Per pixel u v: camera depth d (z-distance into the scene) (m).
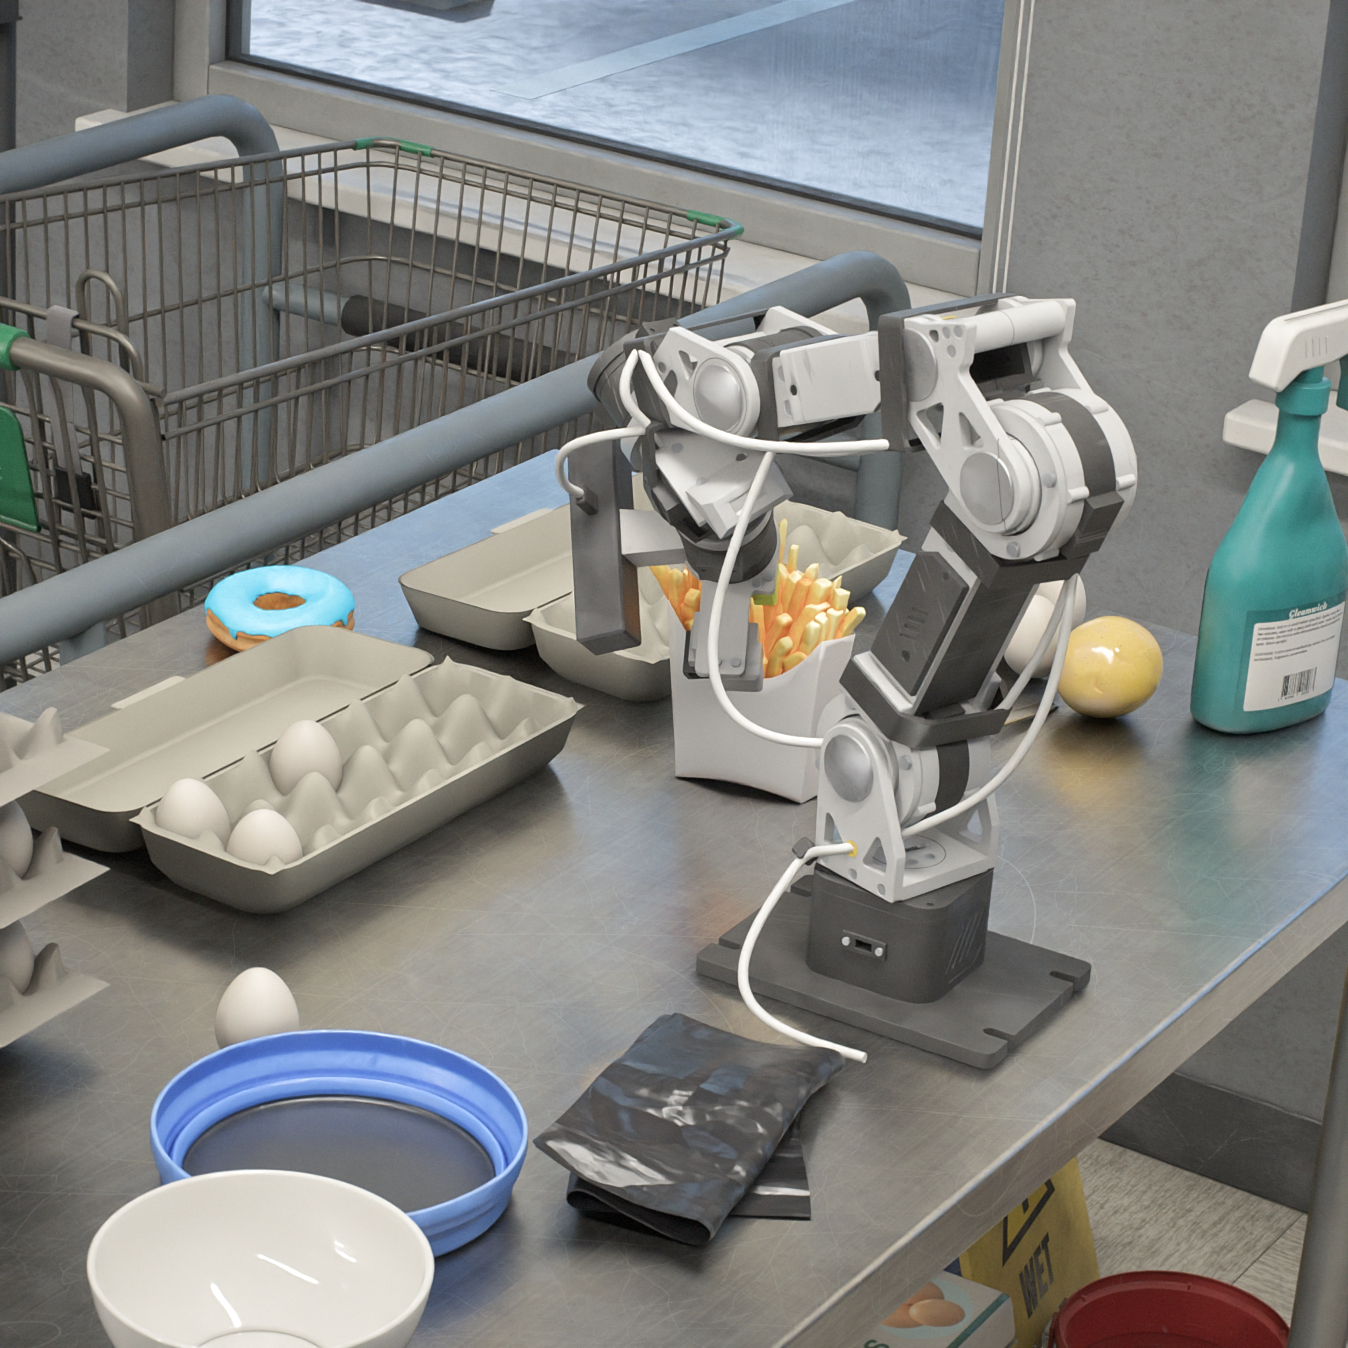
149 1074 1.867
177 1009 1.931
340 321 3.652
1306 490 2.301
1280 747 2.333
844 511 3.592
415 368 3.008
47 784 2.144
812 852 1.976
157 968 1.970
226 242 3.928
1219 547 2.320
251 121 3.685
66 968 1.909
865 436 3.427
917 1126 1.870
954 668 1.916
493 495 2.652
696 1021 1.927
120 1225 1.618
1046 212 3.370
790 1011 1.973
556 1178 1.801
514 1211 1.771
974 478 1.828
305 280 3.596
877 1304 1.760
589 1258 1.737
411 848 2.123
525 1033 1.932
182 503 4.076
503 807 2.181
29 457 4.188
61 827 2.089
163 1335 1.621
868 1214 1.789
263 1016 1.849
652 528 2.100
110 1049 1.887
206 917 2.028
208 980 1.962
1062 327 1.860
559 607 2.380
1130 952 2.061
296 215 3.863
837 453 1.901
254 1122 1.824
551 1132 1.784
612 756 2.256
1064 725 2.343
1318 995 3.457
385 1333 1.550
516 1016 1.948
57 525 2.855
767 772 2.209
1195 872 2.160
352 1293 1.646
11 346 2.684
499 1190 1.735
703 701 2.205
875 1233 1.774
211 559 2.584
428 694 2.266
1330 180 3.262
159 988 1.950
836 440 3.457
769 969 1.995
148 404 2.649
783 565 2.191
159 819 2.047
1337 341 2.280
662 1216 1.764
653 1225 1.758
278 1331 1.646
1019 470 1.808
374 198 3.730
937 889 1.968
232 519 2.610
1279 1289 3.405
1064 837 2.192
